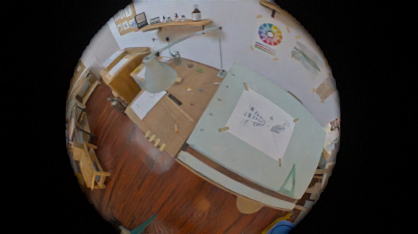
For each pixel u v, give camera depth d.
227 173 0.483
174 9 0.405
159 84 0.317
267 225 0.725
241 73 0.564
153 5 0.355
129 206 0.913
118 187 1.030
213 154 0.521
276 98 0.501
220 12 0.352
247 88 0.540
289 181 0.398
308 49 0.205
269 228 0.678
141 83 0.978
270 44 0.385
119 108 1.321
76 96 1.330
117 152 1.274
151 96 0.709
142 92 0.745
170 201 1.025
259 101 0.518
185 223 0.880
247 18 0.315
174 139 0.589
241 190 0.458
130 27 0.662
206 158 0.515
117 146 1.315
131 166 1.198
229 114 0.539
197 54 0.813
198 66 0.830
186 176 1.169
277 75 0.537
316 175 0.882
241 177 0.465
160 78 0.305
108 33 0.733
